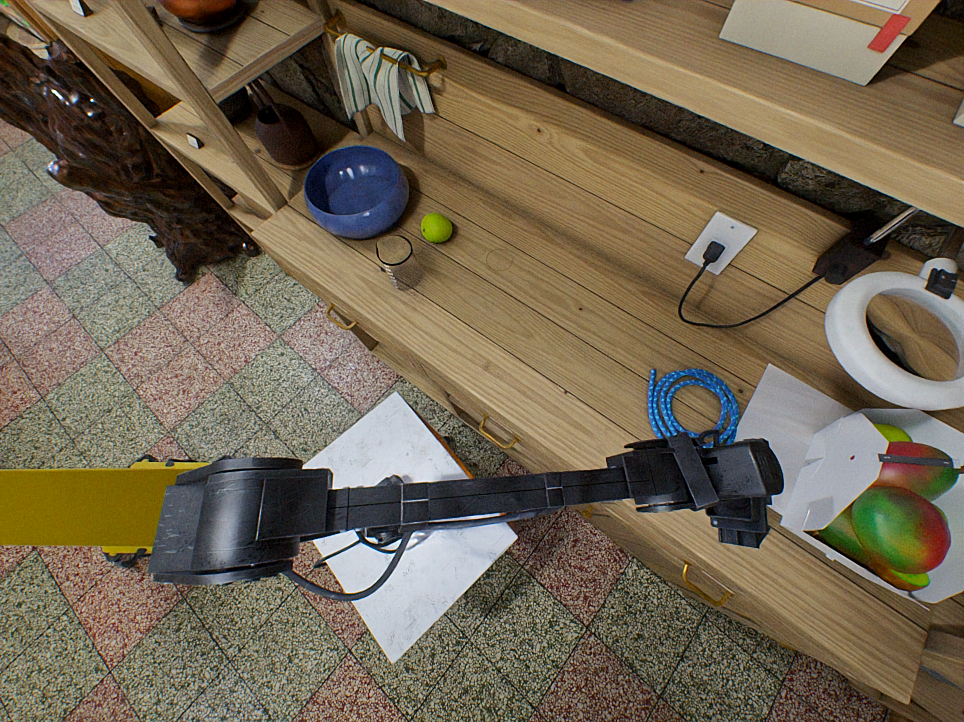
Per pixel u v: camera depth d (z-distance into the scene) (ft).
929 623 1.908
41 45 5.491
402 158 3.229
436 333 2.585
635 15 1.122
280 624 4.325
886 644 1.877
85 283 6.179
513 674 4.114
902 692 1.803
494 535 2.523
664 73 1.059
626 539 3.496
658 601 4.351
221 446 5.118
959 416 2.026
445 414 5.238
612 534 3.911
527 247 2.849
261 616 4.358
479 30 2.091
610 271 2.754
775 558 2.033
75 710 4.044
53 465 5.055
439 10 2.136
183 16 2.330
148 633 4.308
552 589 4.416
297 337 5.731
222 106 3.496
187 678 4.142
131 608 4.405
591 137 2.086
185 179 5.372
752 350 2.499
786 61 1.028
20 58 4.077
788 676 4.062
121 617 4.372
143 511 3.831
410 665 4.159
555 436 2.304
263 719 3.997
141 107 3.579
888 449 1.710
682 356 2.491
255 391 5.412
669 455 1.319
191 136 3.547
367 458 2.729
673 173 1.956
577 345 2.533
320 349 5.648
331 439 5.131
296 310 5.912
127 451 5.112
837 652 1.870
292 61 3.503
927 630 1.897
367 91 2.736
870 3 0.862
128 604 4.422
